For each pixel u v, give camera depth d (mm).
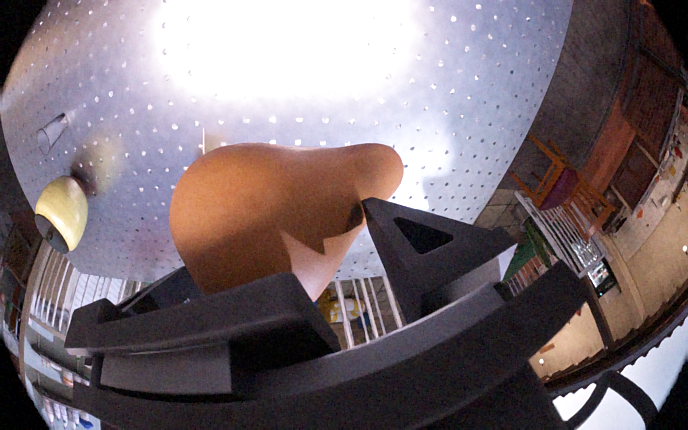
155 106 298
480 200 700
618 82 959
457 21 297
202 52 266
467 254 55
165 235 530
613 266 2365
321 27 290
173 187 441
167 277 66
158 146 356
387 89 392
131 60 215
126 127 297
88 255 492
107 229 449
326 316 2242
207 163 57
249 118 379
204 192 52
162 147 361
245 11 247
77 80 162
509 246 53
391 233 68
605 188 2722
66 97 164
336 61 339
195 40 246
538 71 374
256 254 53
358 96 403
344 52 329
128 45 191
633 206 1961
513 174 1669
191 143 378
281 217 57
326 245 69
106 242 481
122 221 450
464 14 285
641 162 1634
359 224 92
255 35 275
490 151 550
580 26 657
